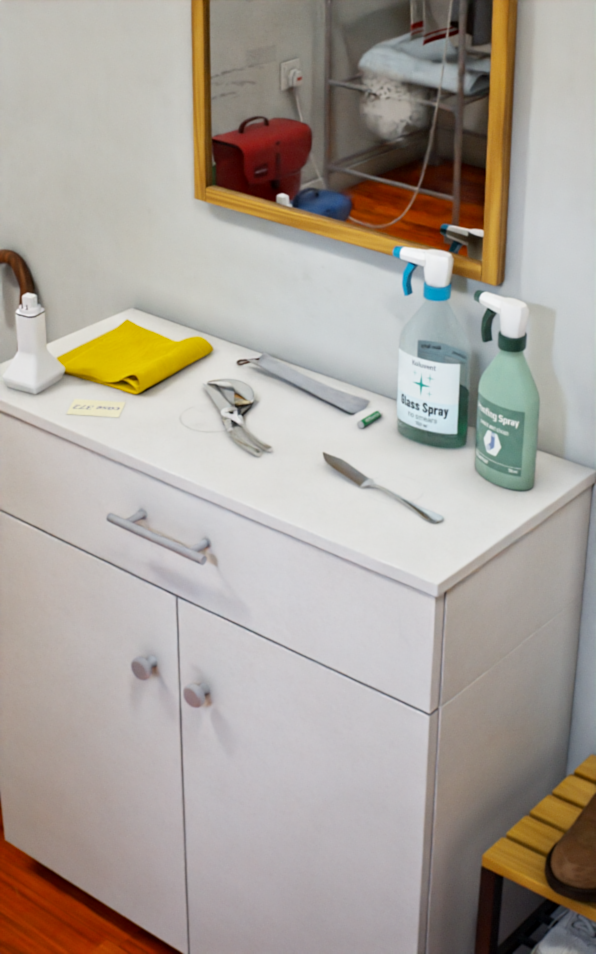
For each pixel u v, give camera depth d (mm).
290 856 2176
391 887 2065
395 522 1986
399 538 1953
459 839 2075
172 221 2472
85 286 2640
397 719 1971
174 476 2097
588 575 2160
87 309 2652
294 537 1995
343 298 2299
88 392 2307
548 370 2110
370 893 2094
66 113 2555
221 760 2210
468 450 2152
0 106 2650
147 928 2446
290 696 2082
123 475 2168
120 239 2556
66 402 2279
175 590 2168
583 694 2221
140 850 2395
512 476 2047
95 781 2416
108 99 2486
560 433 2126
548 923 2167
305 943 2211
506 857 2026
